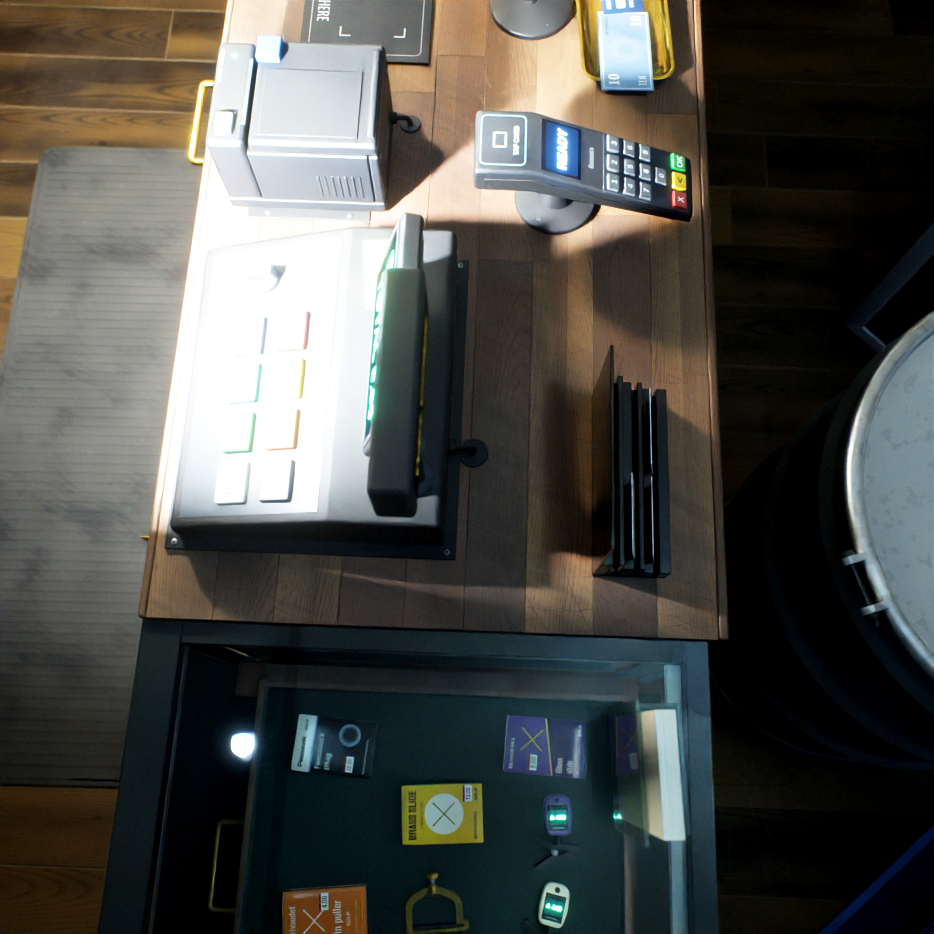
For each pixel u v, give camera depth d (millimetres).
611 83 1147
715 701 1863
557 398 1041
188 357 1053
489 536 993
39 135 2257
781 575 1358
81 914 1741
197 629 970
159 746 935
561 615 968
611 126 1150
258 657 1415
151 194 2202
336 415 932
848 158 2249
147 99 2290
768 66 2329
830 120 2281
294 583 976
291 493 921
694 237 1103
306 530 933
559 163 1015
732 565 1609
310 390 951
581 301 1077
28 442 2013
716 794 1810
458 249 1097
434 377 945
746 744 1838
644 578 980
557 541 991
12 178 2221
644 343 1061
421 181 1125
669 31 1174
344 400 937
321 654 1316
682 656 964
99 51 2333
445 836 1111
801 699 1493
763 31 2361
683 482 1012
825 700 1407
